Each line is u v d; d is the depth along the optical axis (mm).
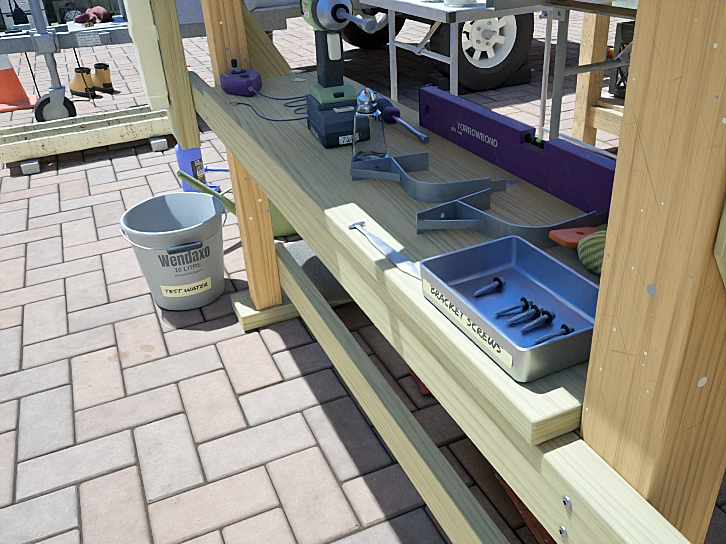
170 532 1163
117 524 1187
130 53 5377
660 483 423
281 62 1523
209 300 1829
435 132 1034
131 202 2536
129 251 2160
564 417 470
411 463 1075
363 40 4826
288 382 1513
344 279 808
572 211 756
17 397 1527
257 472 1277
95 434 1397
